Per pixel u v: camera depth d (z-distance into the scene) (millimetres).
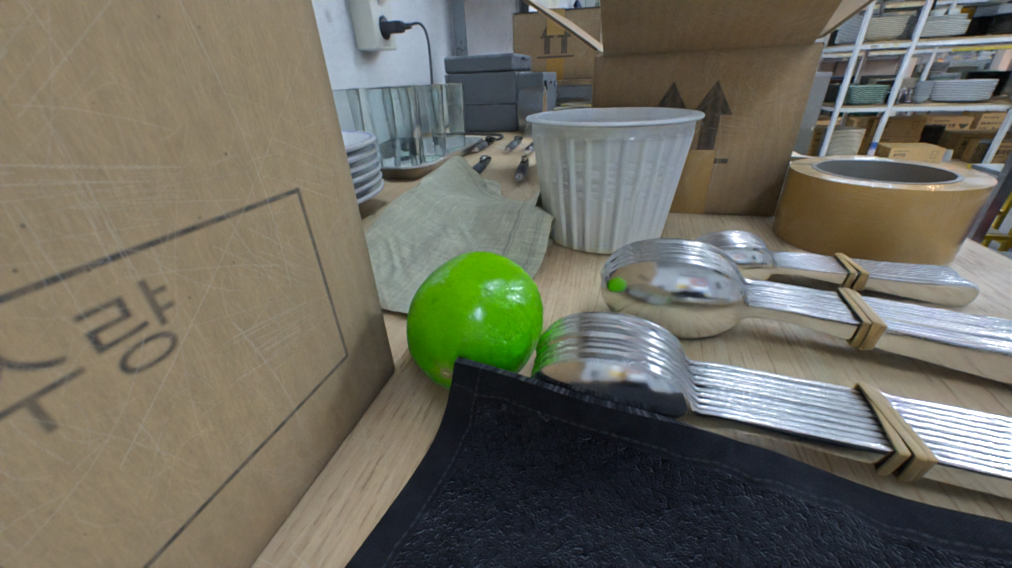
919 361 167
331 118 121
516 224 275
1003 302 204
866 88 3010
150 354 77
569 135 240
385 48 733
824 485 109
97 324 69
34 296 61
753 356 174
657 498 112
